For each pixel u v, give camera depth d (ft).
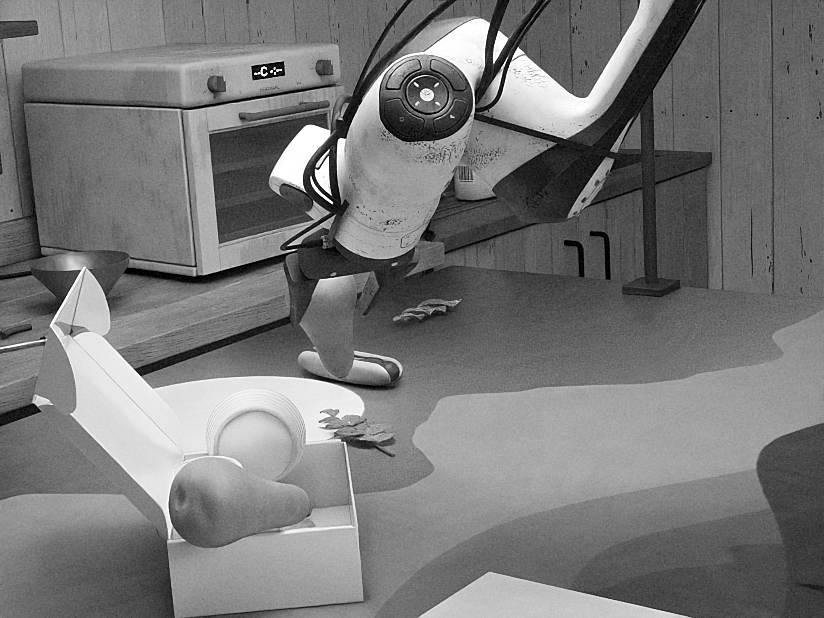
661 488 4.715
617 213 10.104
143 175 7.828
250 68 7.797
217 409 4.584
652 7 3.881
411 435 5.350
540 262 9.432
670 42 3.900
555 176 3.907
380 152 3.783
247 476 3.909
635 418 5.384
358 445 5.280
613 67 3.925
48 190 8.364
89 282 4.520
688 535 4.347
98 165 8.042
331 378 6.037
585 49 11.447
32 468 5.250
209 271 7.735
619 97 3.919
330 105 8.262
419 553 4.338
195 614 4.011
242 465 4.521
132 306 7.390
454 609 3.967
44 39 8.689
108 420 4.260
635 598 3.968
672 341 6.319
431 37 3.994
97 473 5.160
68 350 4.410
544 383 5.855
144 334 6.845
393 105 3.731
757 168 10.833
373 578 4.189
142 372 7.003
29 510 4.858
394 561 4.293
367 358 5.956
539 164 3.918
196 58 7.790
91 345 4.550
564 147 3.910
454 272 7.819
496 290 7.382
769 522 4.404
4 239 8.507
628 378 5.853
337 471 4.694
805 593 3.937
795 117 10.581
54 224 8.396
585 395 5.677
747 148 10.845
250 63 7.793
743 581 4.029
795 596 3.923
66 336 4.432
